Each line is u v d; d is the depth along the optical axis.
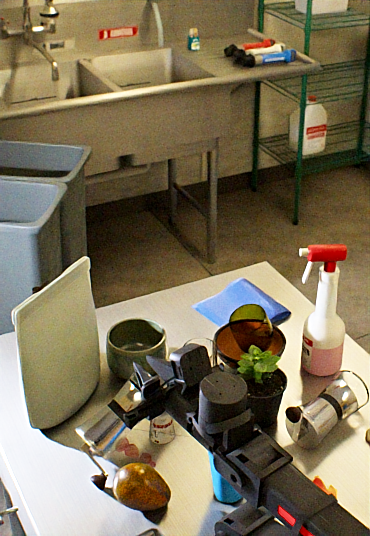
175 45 3.632
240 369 1.425
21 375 1.316
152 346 1.614
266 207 4.147
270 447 1.016
